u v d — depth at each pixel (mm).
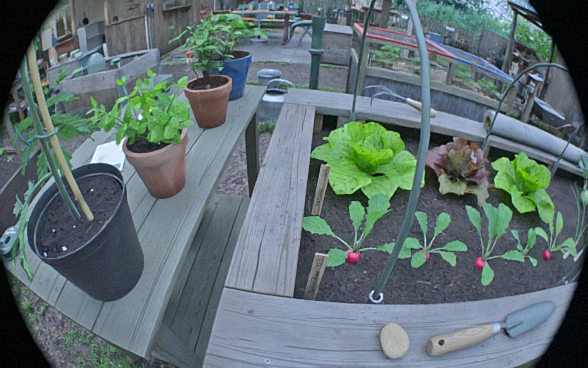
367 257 545
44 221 256
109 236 254
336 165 675
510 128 759
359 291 485
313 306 345
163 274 362
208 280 893
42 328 774
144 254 384
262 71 2848
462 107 1990
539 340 249
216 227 1080
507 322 290
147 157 391
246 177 1800
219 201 1193
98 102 2297
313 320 329
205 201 487
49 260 198
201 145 624
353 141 652
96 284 266
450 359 269
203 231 1059
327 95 890
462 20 7914
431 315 327
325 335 312
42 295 277
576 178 853
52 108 2579
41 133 187
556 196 722
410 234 583
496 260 512
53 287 297
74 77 2242
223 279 903
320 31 2031
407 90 1991
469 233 572
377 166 670
